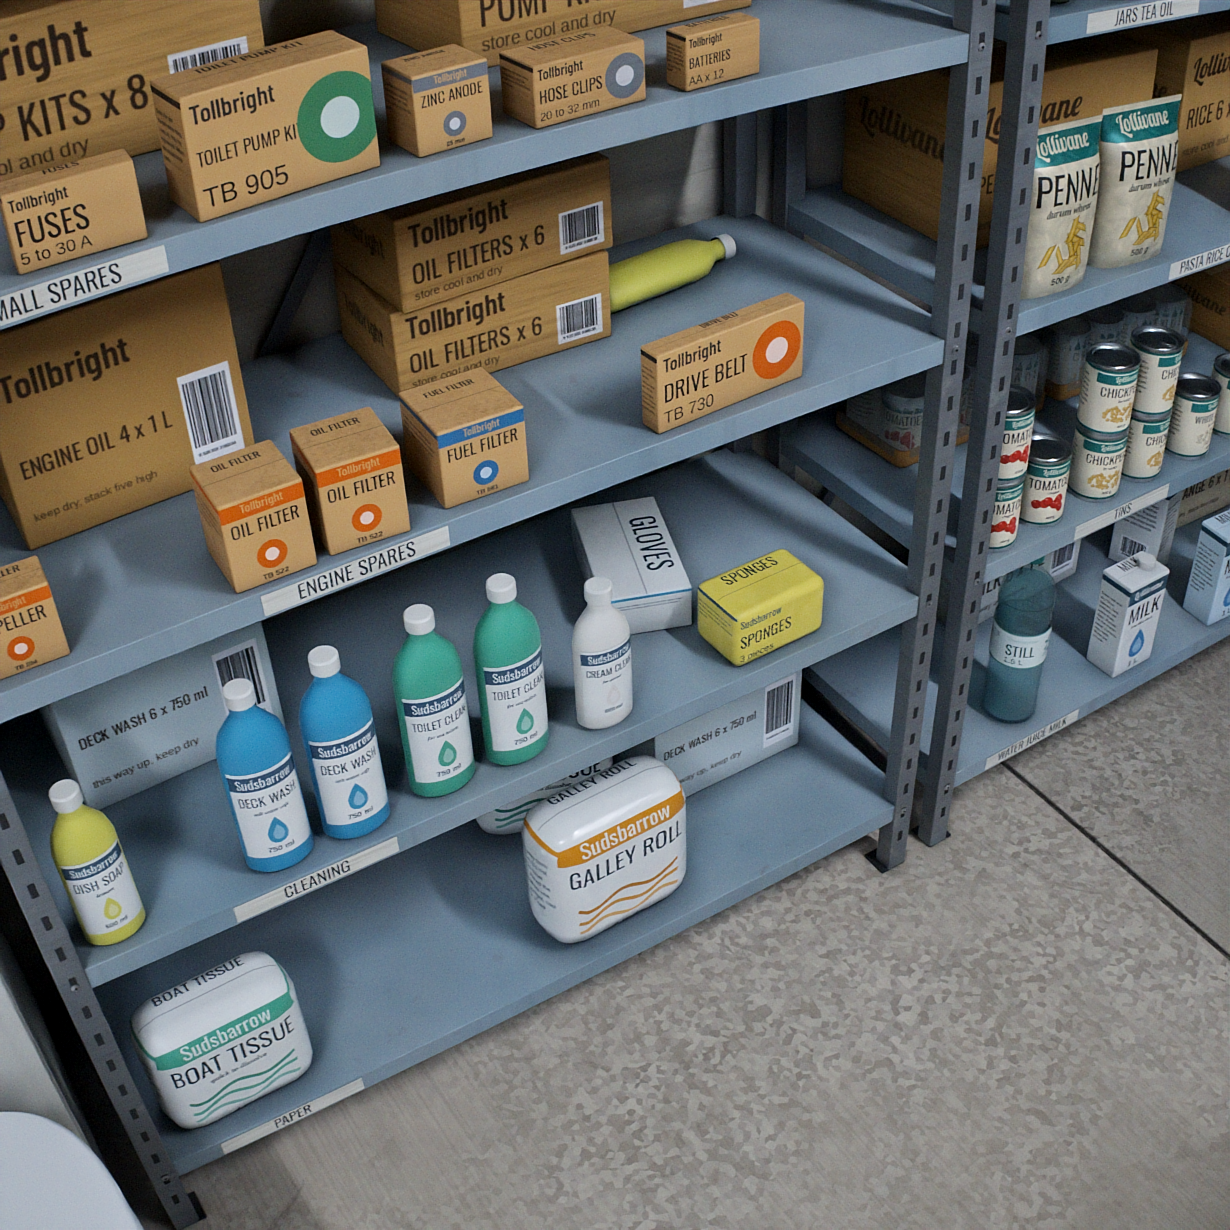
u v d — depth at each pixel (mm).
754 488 2208
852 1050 2074
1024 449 1976
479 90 1291
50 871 1672
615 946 2061
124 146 1335
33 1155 1511
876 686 2450
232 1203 1912
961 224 1669
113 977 1588
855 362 1725
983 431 1891
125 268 1188
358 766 1636
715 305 1844
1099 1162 1907
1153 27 2058
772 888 2313
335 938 2087
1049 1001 2118
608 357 1753
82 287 1176
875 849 2359
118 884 1546
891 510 2153
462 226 1604
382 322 1657
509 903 2128
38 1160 1504
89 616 1415
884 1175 1916
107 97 1301
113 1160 1962
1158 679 2641
